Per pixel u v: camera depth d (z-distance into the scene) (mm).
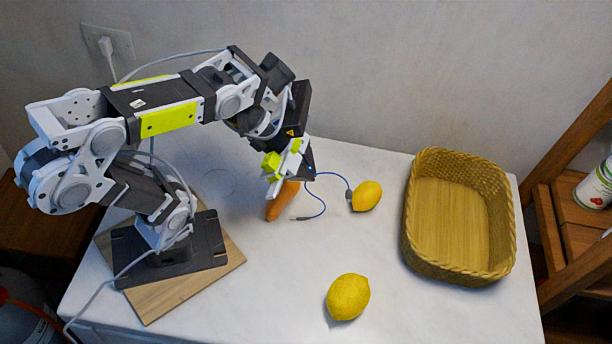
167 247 802
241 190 1004
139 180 686
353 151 1111
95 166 550
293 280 890
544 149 1128
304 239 948
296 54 1012
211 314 831
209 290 858
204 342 807
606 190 1009
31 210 1409
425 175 1080
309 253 929
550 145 1114
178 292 839
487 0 848
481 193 1062
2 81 1230
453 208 1034
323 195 1021
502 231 948
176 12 972
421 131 1142
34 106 512
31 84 1222
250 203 986
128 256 860
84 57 1115
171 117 590
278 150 770
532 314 904
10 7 1027
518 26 880
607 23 848
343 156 1097
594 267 861
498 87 1000
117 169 653
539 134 1091
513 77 974
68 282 1558
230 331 817
